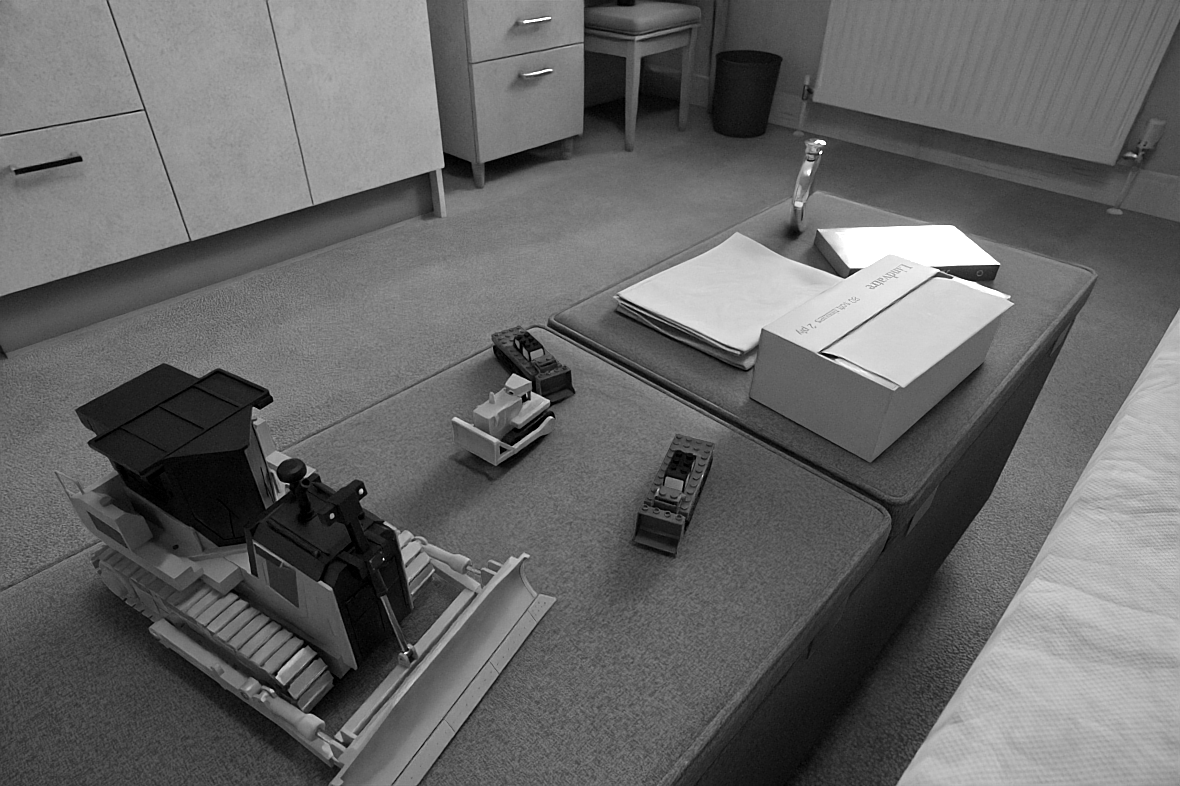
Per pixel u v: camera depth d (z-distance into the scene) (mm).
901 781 211
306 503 368
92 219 1443
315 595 363
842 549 499
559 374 621
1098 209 2211
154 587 406
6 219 1342
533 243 1966
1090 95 2081
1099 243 2007
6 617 445
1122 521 271
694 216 2131
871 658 825
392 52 1756
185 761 375
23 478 1197
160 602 415
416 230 2027
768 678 429
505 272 1824
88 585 464
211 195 1589
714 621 446
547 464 562
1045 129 2193
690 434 596
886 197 2273
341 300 1697
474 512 522
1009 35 2156
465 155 2237
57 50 1293
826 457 577
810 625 458
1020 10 2111
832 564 488
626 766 375
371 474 551
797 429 603
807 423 600
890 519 525
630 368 687
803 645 465
